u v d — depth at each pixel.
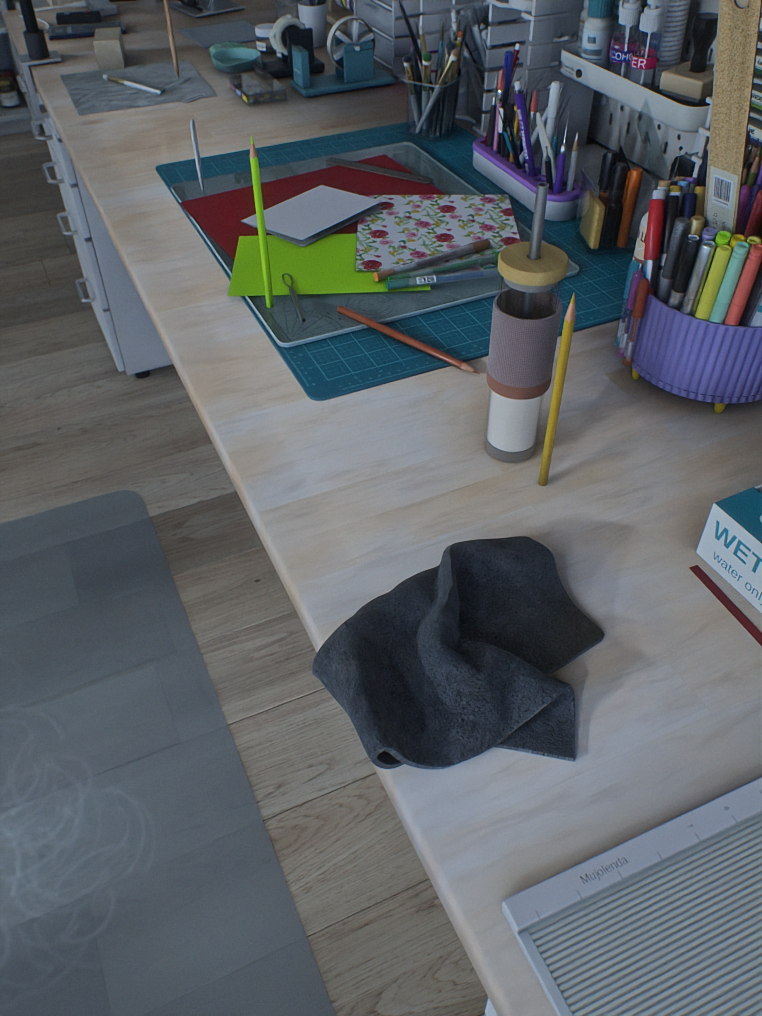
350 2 1.646
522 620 0.560
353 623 0.538
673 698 0.533
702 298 0.683
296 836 1.240
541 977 0.408
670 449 0.713
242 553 1.664
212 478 1.827
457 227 1.006
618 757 0.503
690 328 0.703
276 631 1.519
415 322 0.860
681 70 0.951
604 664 0.552
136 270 0.953
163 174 1.146
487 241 0.957
